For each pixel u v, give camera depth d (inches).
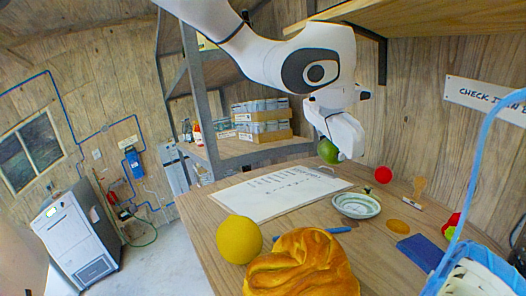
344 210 13.30
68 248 48.01
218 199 17.71
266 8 12.92
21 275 4.27
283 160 39.21
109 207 65.59
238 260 10.66
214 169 23.11
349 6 4.94
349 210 14.37
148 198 73.08
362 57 12.25
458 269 5.50
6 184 27.17
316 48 6.05
